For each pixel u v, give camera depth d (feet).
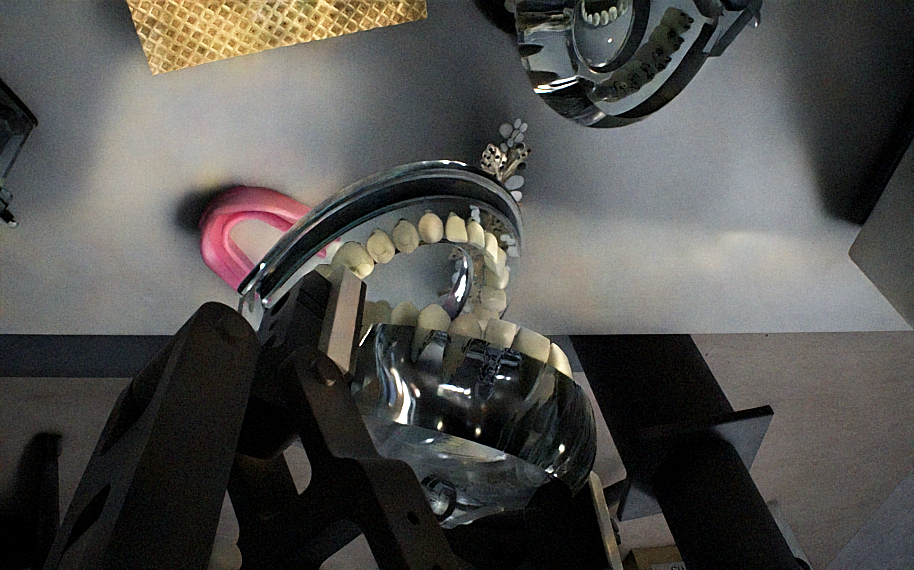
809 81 1.125
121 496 0.262
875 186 1.247
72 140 0.948
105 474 0.302
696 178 1.207
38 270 1.064
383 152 1.063
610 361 2.543
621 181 1.181
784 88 1.125
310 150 1.037
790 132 1.183
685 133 1.145
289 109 0.991
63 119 0.927
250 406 0.386
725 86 1.103
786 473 7.904
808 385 6.884
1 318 1.103
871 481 8.559
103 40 0.874
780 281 1.412
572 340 2.836
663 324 1.421
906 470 8.612
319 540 0.375
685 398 2.304
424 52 0.978
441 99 1.028
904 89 1.170
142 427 0.301
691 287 1.371
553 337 5.692
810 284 1.437
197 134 0.984
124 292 1.123
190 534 0.269
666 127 1.131
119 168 0.990
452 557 0.363
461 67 1.002
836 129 1.198
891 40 1.103
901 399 7.471
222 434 0.319
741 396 6.750
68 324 1.139
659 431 2.177
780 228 1.320
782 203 1.282
